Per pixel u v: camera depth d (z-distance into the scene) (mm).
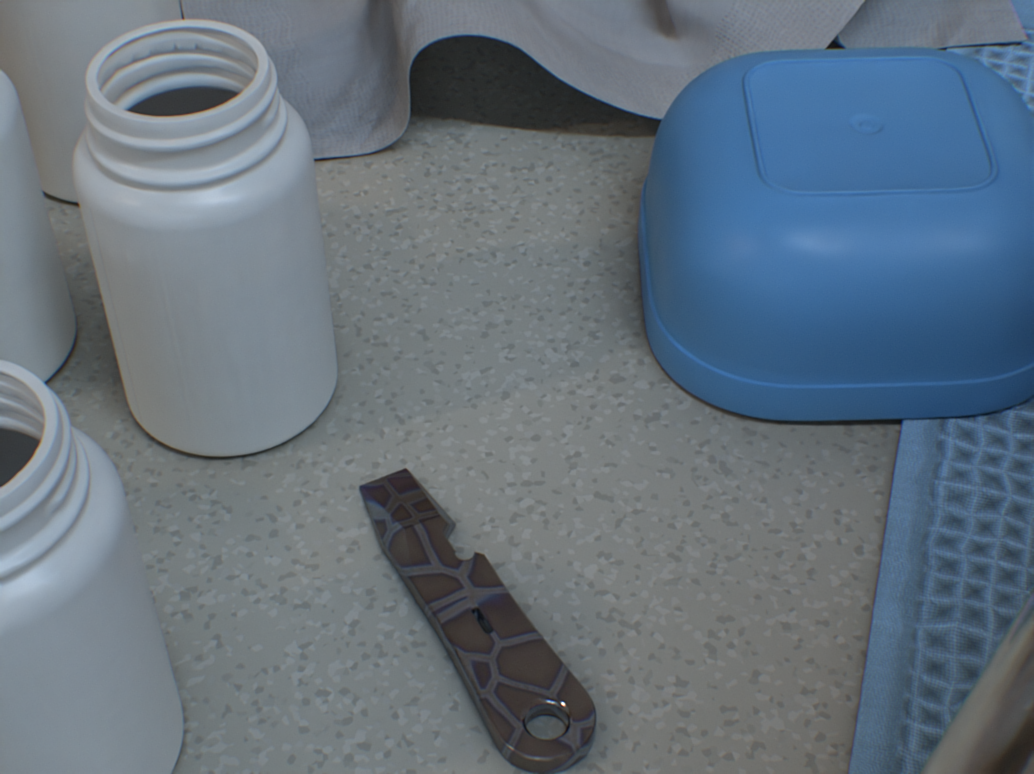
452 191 424
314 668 320
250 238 318
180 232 312
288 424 357
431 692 316
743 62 387
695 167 366
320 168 431
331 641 325
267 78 312
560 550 341
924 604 328
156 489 353
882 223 345
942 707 310
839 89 376
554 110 449
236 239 316
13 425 266
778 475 355
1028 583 331
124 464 358
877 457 359
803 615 329
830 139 362
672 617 329
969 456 355
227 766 305
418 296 396
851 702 314
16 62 392
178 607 331
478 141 439
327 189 425
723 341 357
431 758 306
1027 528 341
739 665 320
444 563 332
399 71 434
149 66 328
